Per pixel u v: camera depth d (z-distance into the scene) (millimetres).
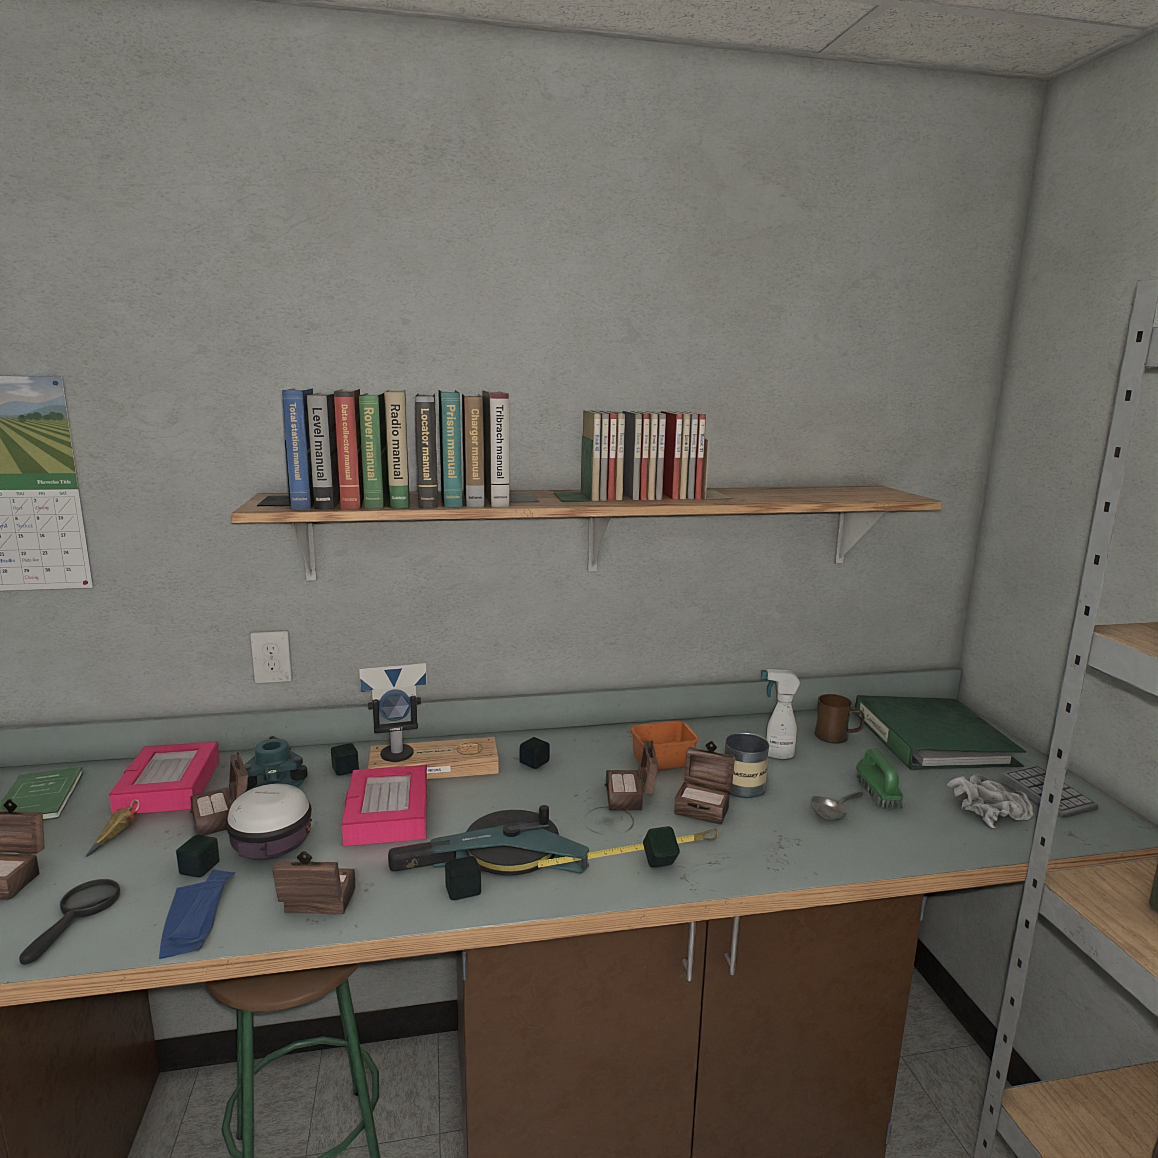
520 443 1760
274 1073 1988
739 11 1474
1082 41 1579
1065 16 1472
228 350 1598
